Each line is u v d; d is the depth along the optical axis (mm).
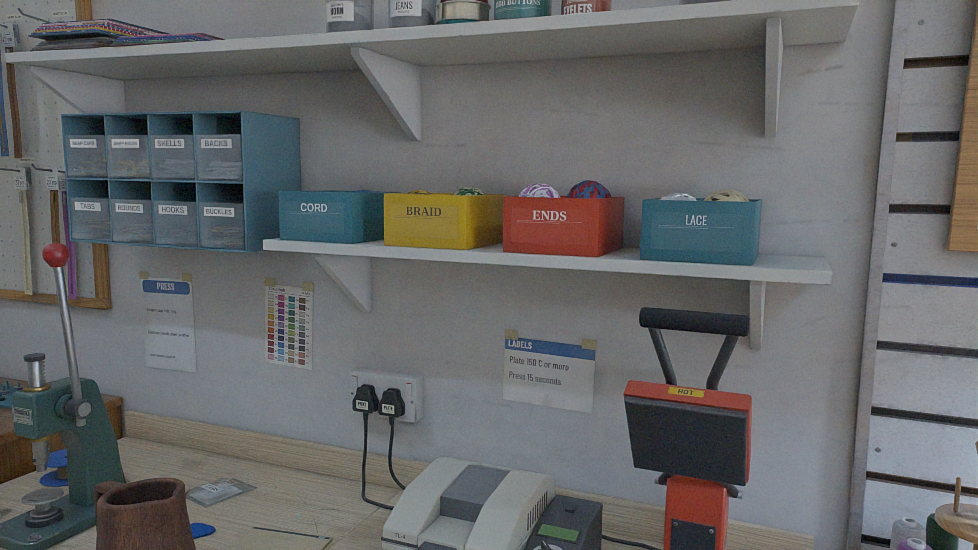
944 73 1007
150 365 1682
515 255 1087
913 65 1032
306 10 1409
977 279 1033
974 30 965
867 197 1075
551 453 1320
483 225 1189
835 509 1144
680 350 1207
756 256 1068
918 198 1036
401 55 1208
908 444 1078
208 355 1613
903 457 1083
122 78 1579
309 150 1446
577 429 1295
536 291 1294
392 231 1179
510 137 1278
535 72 1247
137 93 1601
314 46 1141
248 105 1490
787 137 1107
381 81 1204
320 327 1487
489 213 1210
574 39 1052
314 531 1263
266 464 1553
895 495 1093
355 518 1312
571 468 1308
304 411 1529
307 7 1408
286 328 1518
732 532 1190
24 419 1209
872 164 1068
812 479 1152
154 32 1423
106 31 1326
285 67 1365
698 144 1157
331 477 1489
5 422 1540
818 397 1134
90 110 1539
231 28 1483
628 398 856
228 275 1564
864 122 1066
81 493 1310
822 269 941
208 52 1220
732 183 1145
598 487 1293
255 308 1547
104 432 1325
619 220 1168
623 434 1263
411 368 1414
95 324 1738
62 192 1672
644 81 1178
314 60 1277
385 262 1409
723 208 976
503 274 1315
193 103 1544
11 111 1701
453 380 1381
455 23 1038
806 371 1136
